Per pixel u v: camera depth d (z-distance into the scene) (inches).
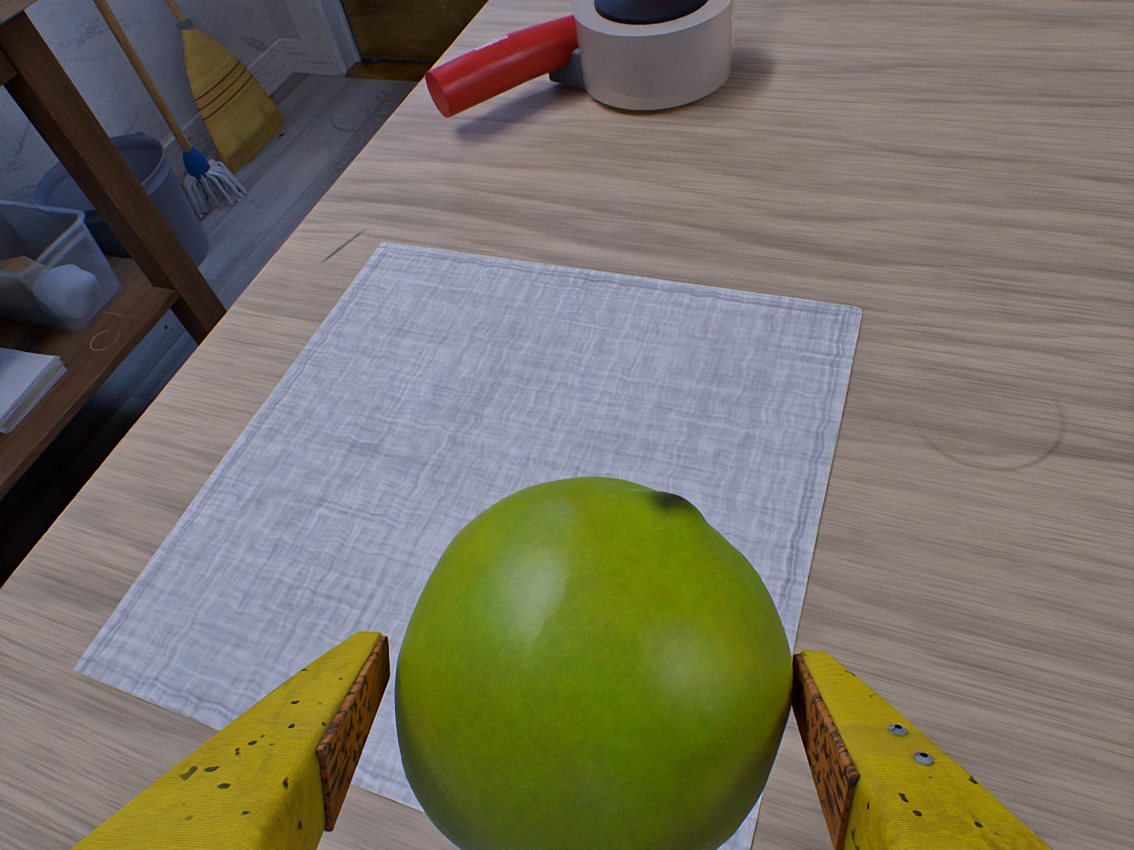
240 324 17.10
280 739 4.05
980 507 12.02
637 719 4.11
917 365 13.85
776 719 4.62
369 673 4.81
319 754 4.04
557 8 24.21
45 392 57.01
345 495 13.81
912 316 14.56
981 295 14.64
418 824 10.36
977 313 14.39
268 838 3.45
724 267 16.06
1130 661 10.35
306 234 18.79
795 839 9.65
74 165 53.72
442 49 95.10
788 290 15.41
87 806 11.10
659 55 18.49
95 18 75.86
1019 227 15.60
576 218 17.71
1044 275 14.73
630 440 13.68
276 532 13.53
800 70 20.17
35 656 12.73
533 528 4.74
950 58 19.59
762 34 21.55
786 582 11.68
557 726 4.13
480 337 15.75
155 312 61.15
